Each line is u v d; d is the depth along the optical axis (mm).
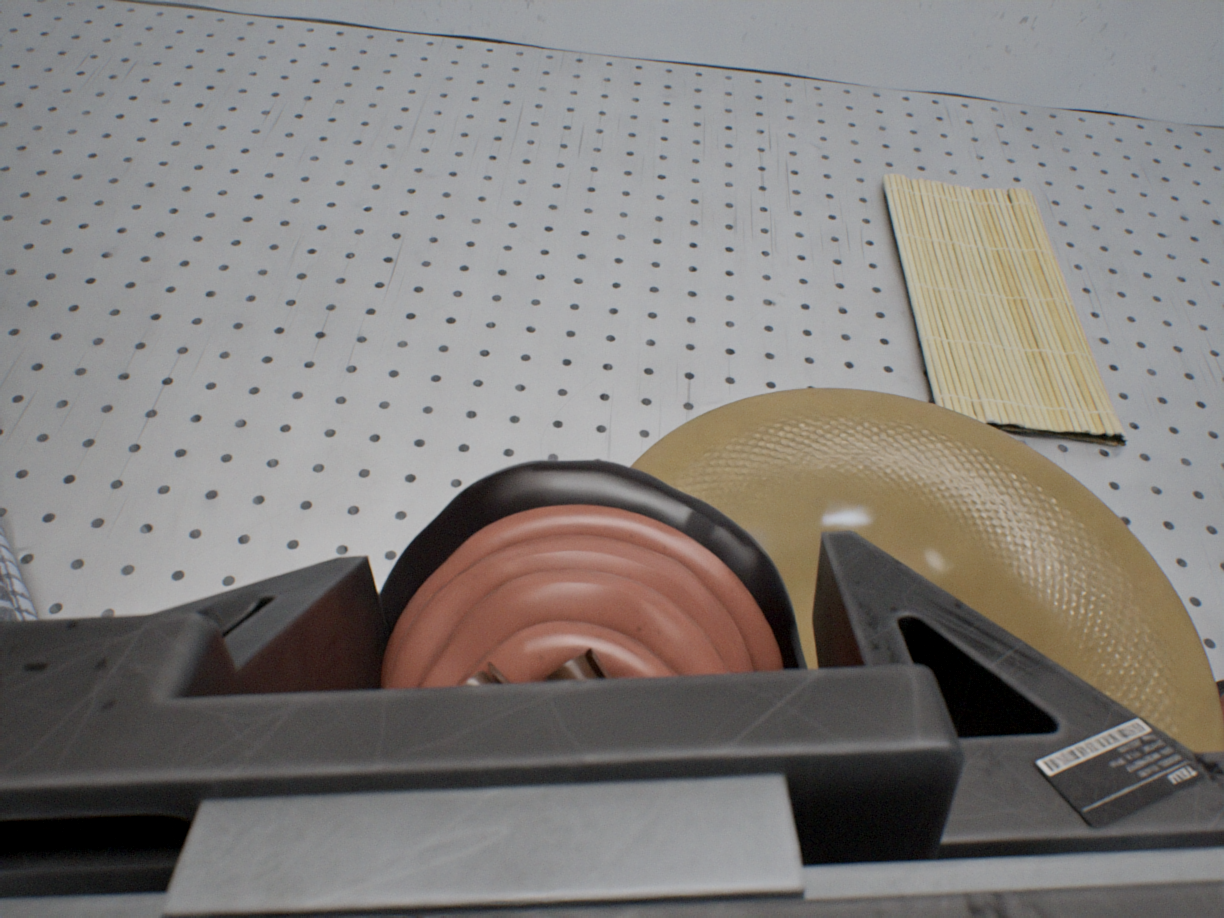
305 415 530
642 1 752
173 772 62
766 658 124
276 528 483
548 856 59
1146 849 83
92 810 64
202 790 63
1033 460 462
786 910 53
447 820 61
